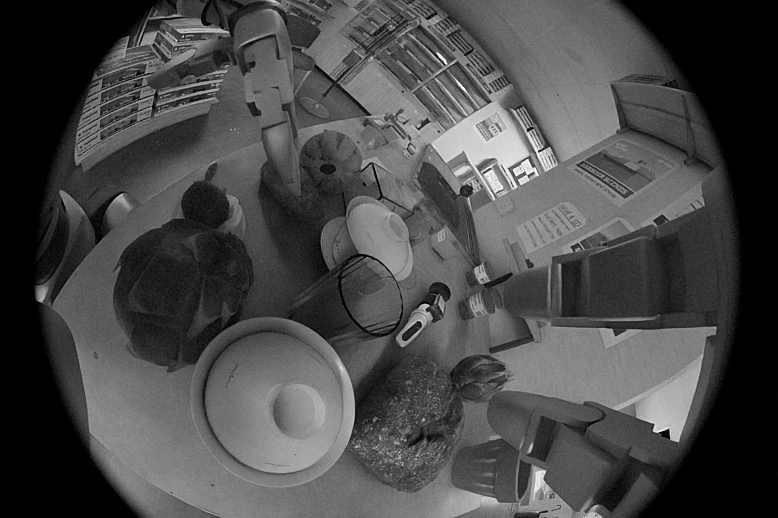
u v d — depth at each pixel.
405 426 0.164
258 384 0.085
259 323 0.111
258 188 0.228
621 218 0.443
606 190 0.549
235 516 0.057
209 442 0.057
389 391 0.196
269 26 0.060
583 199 0.640
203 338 0.078
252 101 0.078
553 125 2.113
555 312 0.061
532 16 0.631
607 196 0.534
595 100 0.874
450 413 0.196
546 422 0.053
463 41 1.921
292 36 1.127
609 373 0.273
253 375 0.086
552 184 0.854
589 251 0.051
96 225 0.085
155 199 0.119
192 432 0.083
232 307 0.092
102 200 0.089
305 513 0.100
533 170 3.309
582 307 0.052
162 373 0.088
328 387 0.117
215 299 0.082
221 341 0.089
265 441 0.072
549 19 0.516
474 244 0.811
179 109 0.621
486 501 1.304
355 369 0.234
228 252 0.089
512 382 0.467
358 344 0.254
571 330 0.429
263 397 0.082
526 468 0.228
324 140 0.239
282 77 0.078
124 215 0.129
